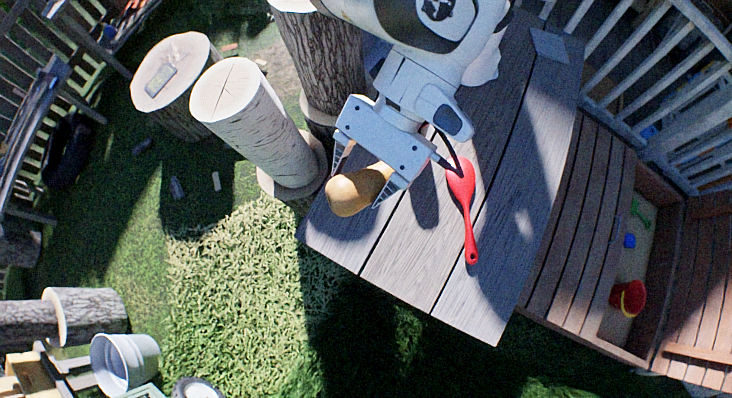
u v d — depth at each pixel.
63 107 1.338
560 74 0.684
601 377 0.941
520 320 1.053
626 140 1.221
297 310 1.068
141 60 1.496
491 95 0.665
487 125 0.643
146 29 1.546
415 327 1.041
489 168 0.614
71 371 0.739
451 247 0.572
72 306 0.751
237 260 1.118
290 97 1.367
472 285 0.550
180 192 1.215
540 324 1.042
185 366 0.974
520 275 0.549
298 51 0.575
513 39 0.719
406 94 0.263
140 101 0.999
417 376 0.957
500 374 0.950
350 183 0.350
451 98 0.273
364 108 0.313
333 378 0.969
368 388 0.977
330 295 1.081
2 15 0.517
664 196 0.959
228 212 1.219
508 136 0.663
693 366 0.503
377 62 1.357
